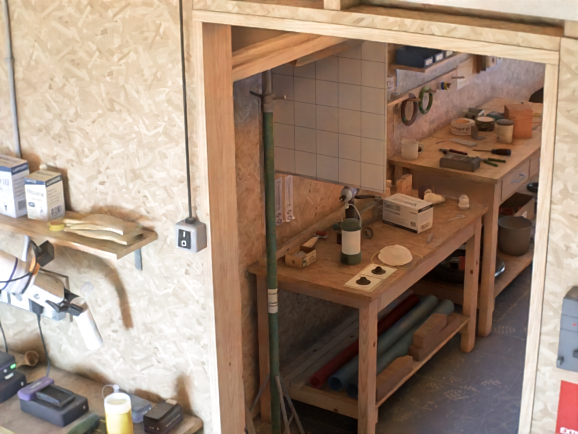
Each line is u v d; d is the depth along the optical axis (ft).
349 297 14.066
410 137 18.519
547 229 7.939
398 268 14.685
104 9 9.626
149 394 10.922
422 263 15.249
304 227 16.012
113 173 10.204
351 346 16.046
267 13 8.696
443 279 18.524
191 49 9.232
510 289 19.739
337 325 17.117
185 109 9.363
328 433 15.395
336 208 16.738
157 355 10.668
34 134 10.642
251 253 14.914
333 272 14.602
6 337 11.955
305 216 15.978
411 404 16.087
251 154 14.464
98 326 11.016
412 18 8.045
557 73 7.511
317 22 8.457
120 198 10.257
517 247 19.452
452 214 16.511
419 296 19.554
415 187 18.130
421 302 17.300
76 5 9.797
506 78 21.914
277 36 11.114
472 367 17.083
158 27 9.353
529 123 18.762
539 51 7.532
